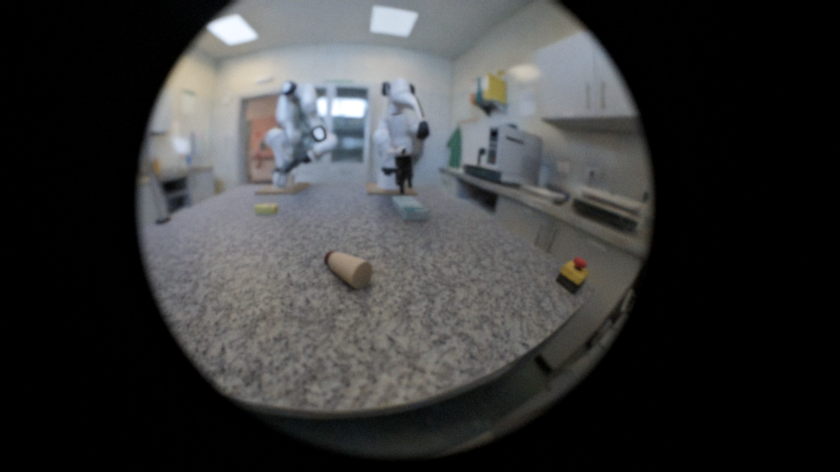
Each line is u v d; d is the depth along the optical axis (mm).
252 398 81
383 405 114
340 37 1889
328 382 134
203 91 1474
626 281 253
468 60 2029
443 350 195
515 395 407
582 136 762
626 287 248
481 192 1715
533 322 215
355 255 441
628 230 335
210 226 431
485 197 1594
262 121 4045
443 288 338
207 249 313
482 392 471
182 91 1072
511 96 1422
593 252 417
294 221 594
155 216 759
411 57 2357
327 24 1517
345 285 328
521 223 878
